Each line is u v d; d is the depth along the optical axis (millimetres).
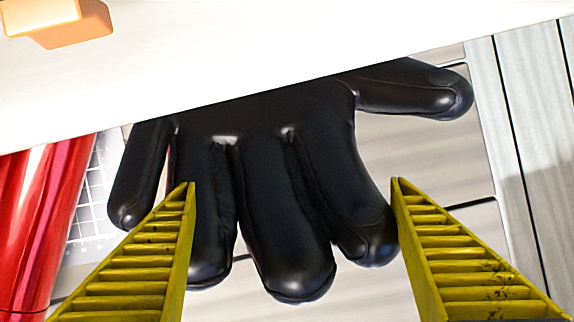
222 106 447
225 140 437
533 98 1610
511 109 1613
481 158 772
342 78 454
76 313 275
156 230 337
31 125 244
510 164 1624
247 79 240
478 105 1614
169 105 242
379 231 353
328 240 370
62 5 176
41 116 243
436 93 423
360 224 356
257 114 442
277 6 238
